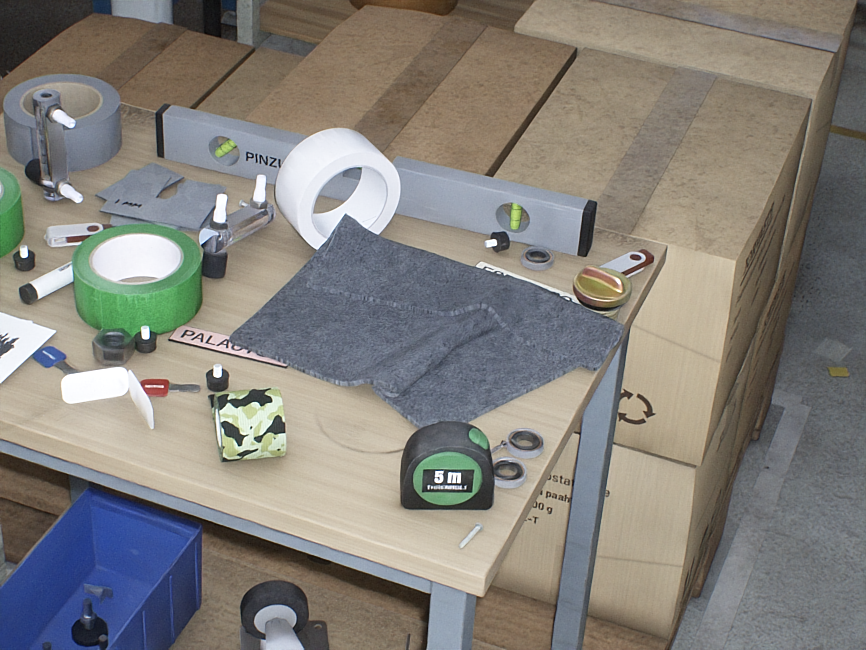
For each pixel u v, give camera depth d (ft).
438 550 4.323
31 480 7.630
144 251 5.147
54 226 5.325
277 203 5.318
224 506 4.478
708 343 6.185
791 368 9.371
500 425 4.728
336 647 6.506
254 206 5.366
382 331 5.020
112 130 5.682
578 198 5.366
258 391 4.503
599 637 7.058
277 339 4.953
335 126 6.546
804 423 8.994
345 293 5.147
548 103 6.775
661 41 7.264
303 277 5.214
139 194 5.527
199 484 4.473
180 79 8.693
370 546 4.350
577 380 4.907
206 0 9.672
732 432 7.248
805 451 8.815
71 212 5.458
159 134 5.694
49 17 12.193
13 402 4.694
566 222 5.357
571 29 7.301
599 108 6.765
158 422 4.660
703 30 7.368
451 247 5.415
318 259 5.272
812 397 9.177
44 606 6.433
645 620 7.041
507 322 5.028
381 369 4.800
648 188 6.301
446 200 5.460
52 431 4.607
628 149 6.519
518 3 10.829
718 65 7.122
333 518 4.395
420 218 5.532
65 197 5.525
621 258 5.346
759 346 7.538
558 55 7.112
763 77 7.063
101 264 5.087
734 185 6.356
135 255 5.153
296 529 4.421
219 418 4.452
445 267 5.250
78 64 8.760
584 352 4.961
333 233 5.293
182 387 4.775
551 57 7.093
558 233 5.389
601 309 5.057
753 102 6.875
